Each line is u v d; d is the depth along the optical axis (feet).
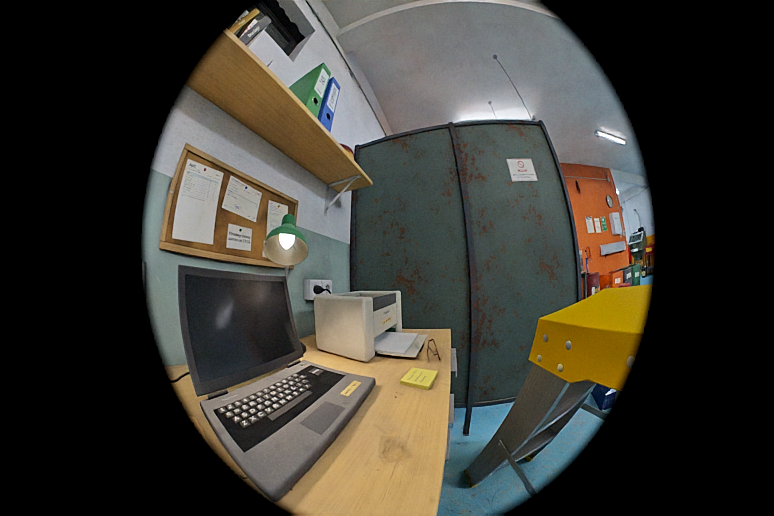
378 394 1.050
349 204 3.905
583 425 0.984
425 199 3.477
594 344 0.417
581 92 3.092
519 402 0.960
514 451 0.757
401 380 1.196
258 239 1.640
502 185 3.025
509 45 3.019
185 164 0.651
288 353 1.198
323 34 2.380
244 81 0.810
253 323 0.980
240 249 1.382
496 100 5.606
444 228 3.285
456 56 4.052
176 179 0.573
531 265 2.666
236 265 1.347
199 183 0.852
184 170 0.652
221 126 0.995
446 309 3.067
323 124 1.792
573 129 5.341
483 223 3.066
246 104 1.060
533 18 1.434
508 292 2.752
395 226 3.592
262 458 0.260
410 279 3.351
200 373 0.399
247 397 0.585
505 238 2.898
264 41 1.101
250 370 0.781
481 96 5.597
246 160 1.435
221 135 1.026
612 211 6.358
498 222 2.976
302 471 0.302
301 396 0.792
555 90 3.865
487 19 2.136
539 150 2.804
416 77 5.104
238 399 0.526
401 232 3.535
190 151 0.672
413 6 2.214
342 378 1.120
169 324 0.458
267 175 1.783
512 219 2.892
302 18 1.661
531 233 2.735
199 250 0.884
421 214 3.460
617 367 0.218
